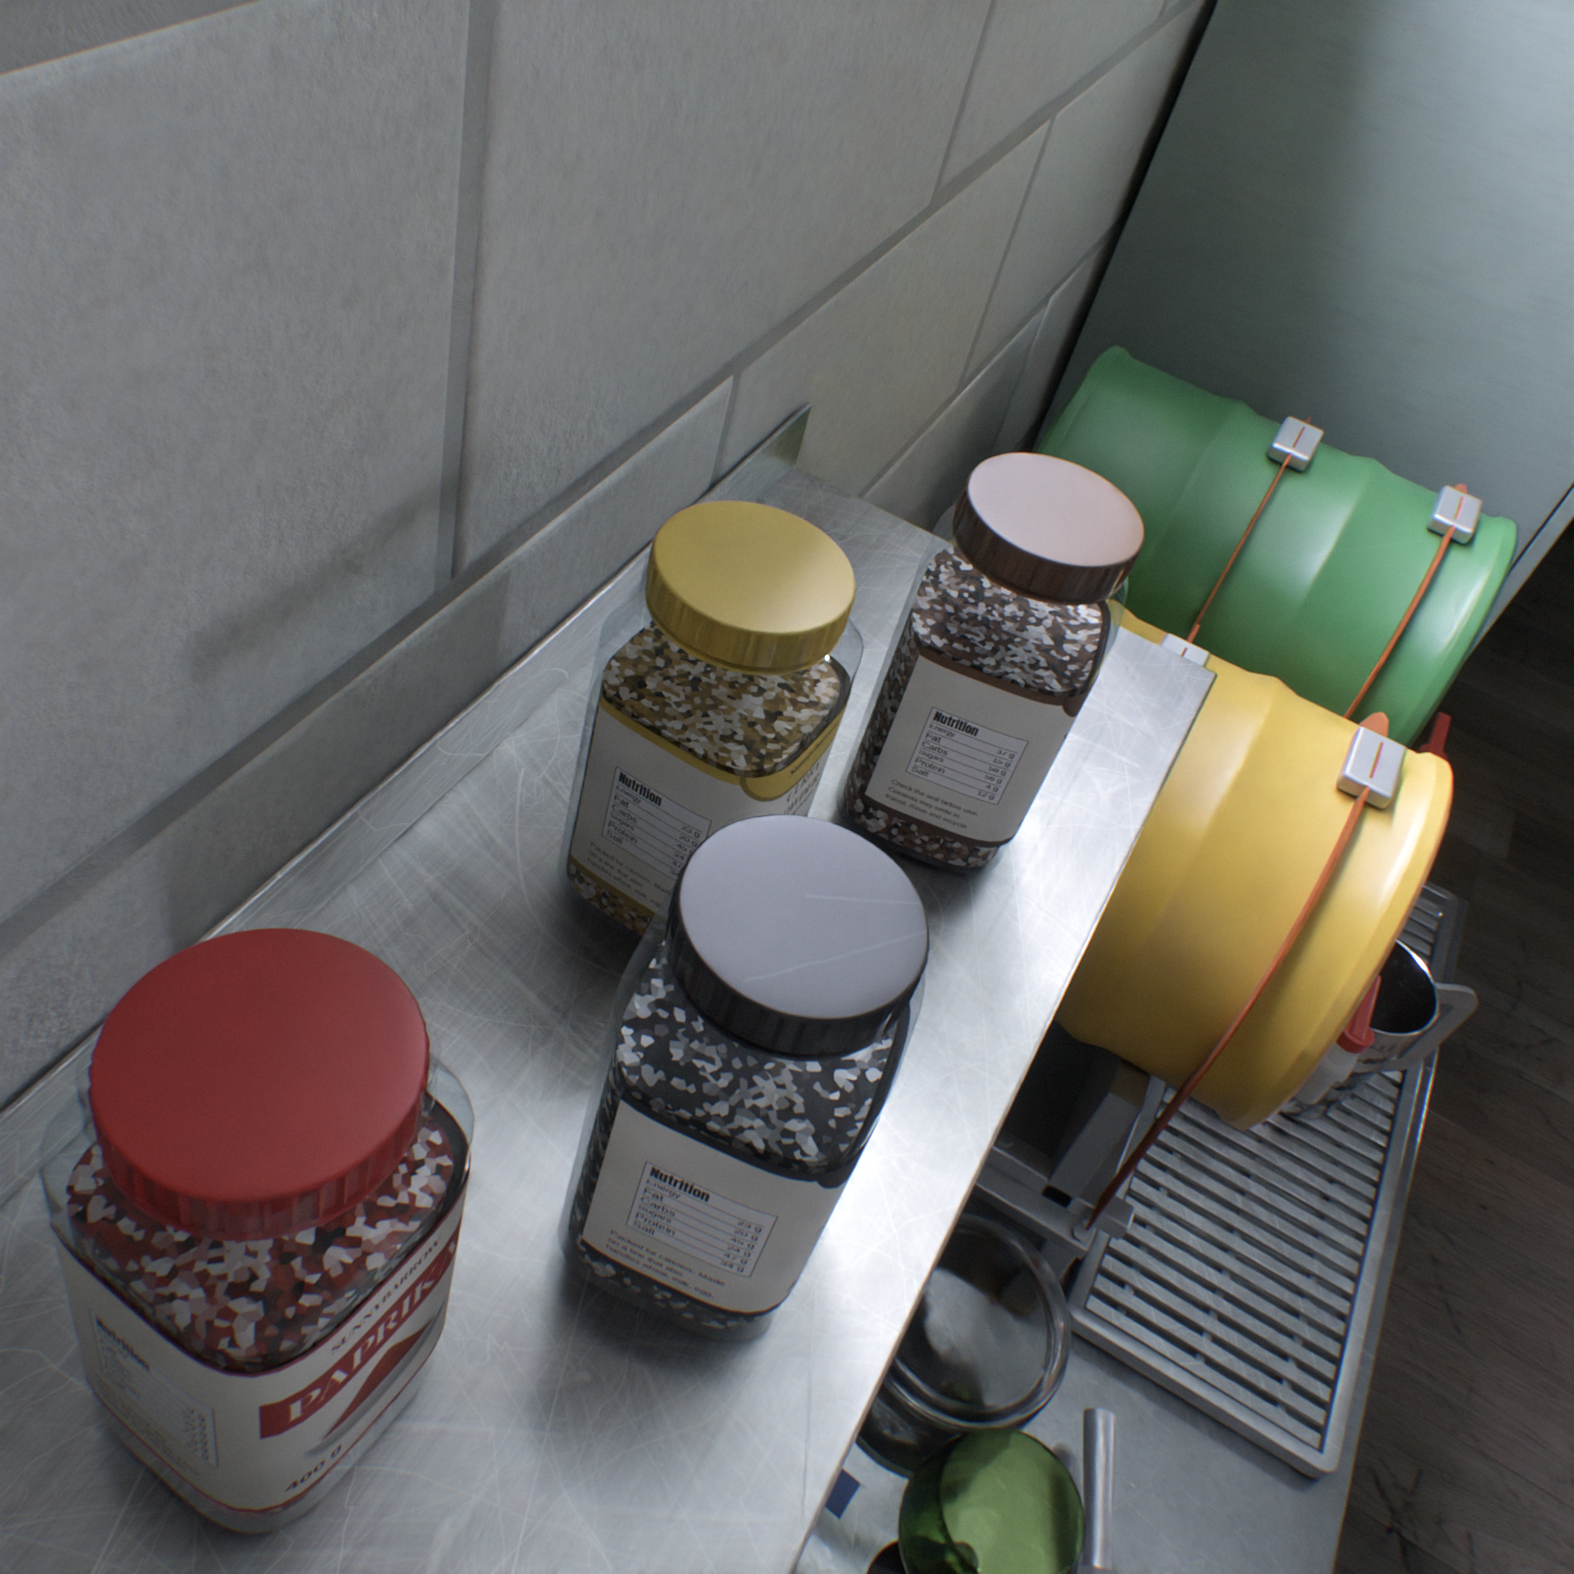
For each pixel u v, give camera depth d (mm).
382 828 566
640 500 653
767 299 675
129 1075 317
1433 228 1279
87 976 444
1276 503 1168
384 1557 413
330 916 553
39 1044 440
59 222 301
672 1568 427
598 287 520
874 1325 489
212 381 364
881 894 398
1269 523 1163
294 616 448
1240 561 1162
